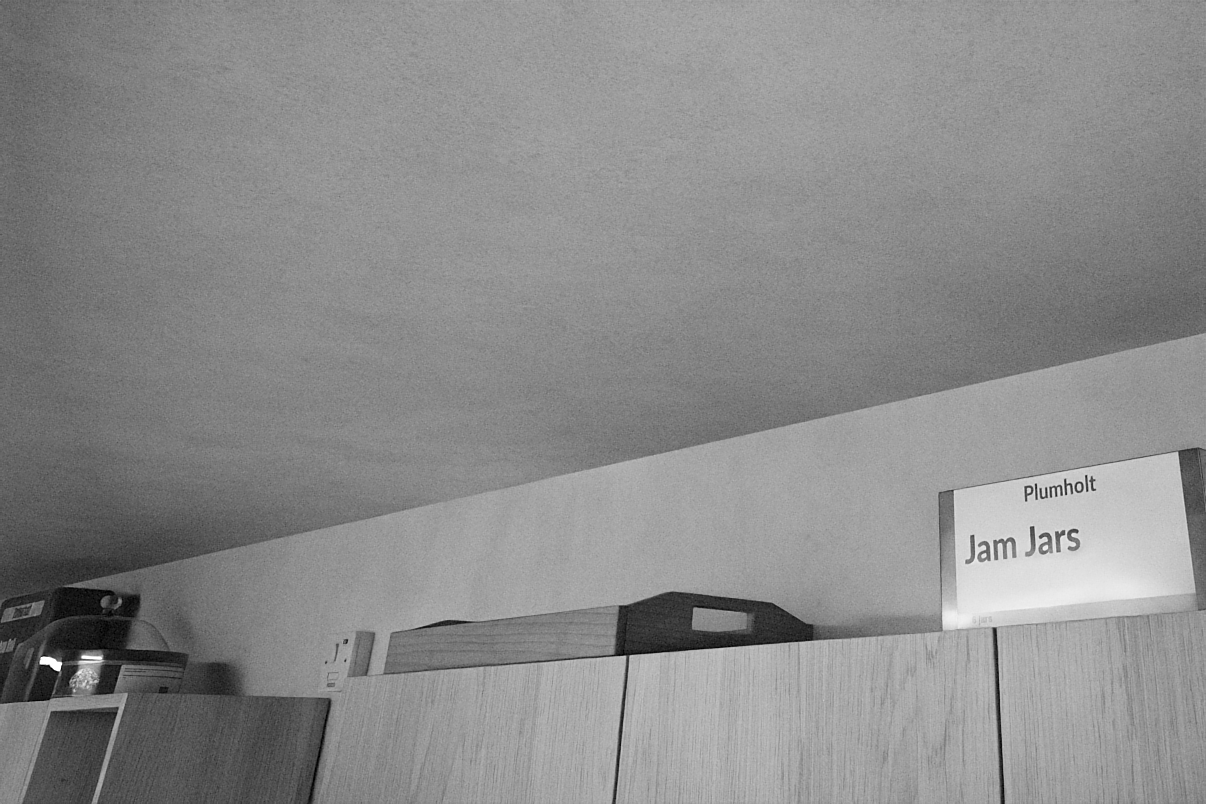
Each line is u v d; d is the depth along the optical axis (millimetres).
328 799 1230
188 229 881
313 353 1157
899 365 1207
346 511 1919
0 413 1352
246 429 1427
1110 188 828
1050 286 1003
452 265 950
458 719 1142
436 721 1163
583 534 1599
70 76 681
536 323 1080
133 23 632
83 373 1212
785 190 827
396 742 1192
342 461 1588
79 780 1776
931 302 1037
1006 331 1111
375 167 790
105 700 1666
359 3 616
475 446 1515
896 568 1246
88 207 844
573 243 910
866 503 1305
